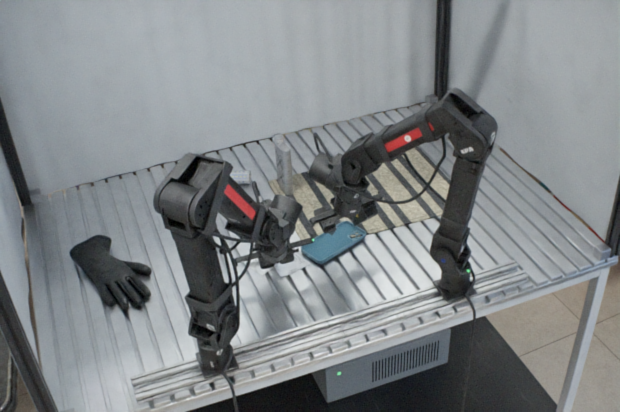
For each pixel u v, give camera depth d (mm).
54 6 1695
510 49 1832
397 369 2148
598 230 1689
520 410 2054
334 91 2117
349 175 1455
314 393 2159
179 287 1641
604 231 1665
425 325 1522
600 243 1668
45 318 1588
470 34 1994
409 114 2194
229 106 2032
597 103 1565
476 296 1546
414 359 2150
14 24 1683
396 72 2155
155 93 1928
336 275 1639
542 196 1827
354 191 1466
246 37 1925
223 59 1943
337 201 1549
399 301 1531
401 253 1684
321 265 1683
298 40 1986
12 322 1158
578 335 1814
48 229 1850
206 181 1173
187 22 1845
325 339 1459
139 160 2025
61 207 1925
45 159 1925
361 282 1616
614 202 1555
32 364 1222
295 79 2053
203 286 1281
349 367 2066
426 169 1944
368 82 2142
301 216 1813
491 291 1555
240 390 1455
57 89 1825
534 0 1662
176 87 1939
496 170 1931
